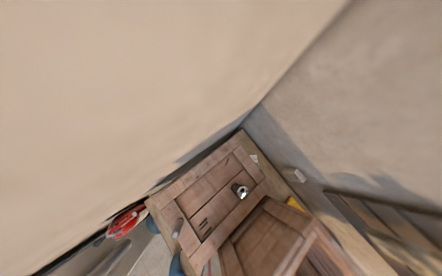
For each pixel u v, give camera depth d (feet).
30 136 0.343
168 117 0.648
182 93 0.552
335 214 2.382
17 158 0.377
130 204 2.665
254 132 2.979
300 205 2.997
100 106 0.370
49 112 0.317
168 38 0.328
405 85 0.995
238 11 0.399
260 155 3.182
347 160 1.602
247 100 1.495
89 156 0.531
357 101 1.213
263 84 1.347
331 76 1.248
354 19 0.995
